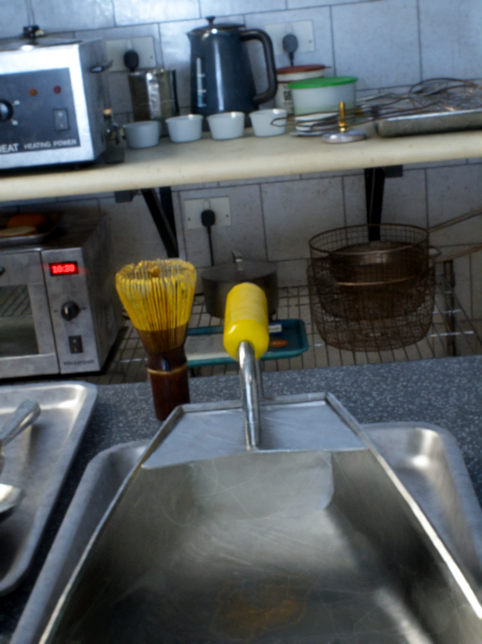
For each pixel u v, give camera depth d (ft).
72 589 1.490
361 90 8.202
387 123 6.308
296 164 6.168
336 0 7.990
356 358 8.910
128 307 2.470
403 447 2.213
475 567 1.700
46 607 1.692
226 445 1.791
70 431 2.436
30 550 1.910
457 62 8.108
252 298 1.960
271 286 7.881
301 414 1.887
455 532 1.878
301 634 1.653
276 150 6.348
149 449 1.791
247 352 1.780
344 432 1.794
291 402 1.943
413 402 2.539
